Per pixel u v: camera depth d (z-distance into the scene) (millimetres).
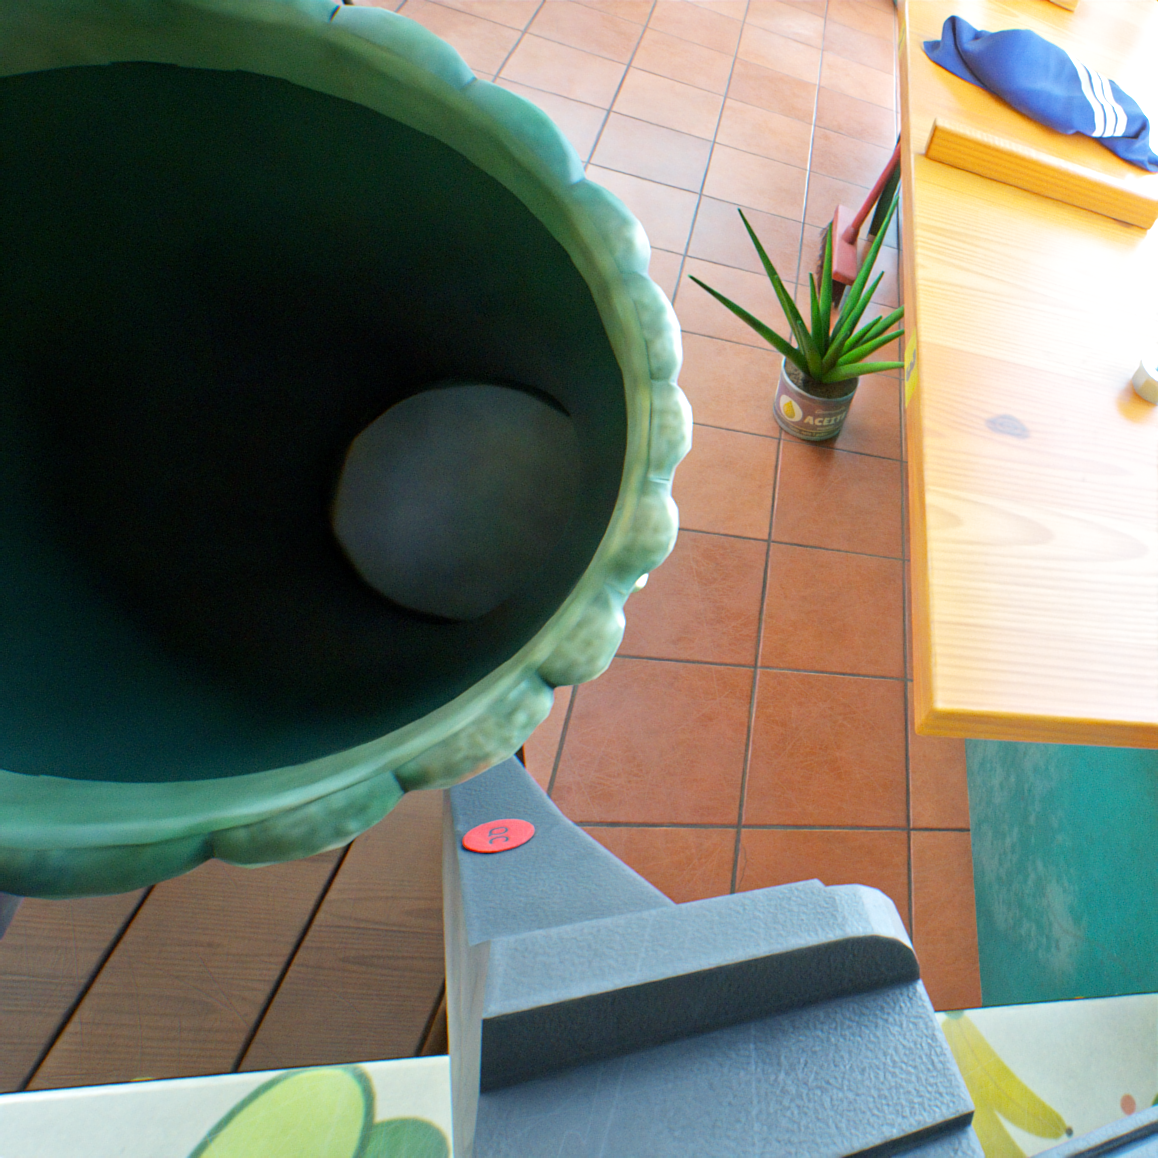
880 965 61
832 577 1483
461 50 1988
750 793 1201
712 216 1974
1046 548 434
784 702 1306
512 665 87
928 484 429
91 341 108
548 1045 51
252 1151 331
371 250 121
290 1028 563
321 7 81
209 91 89
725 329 1760
